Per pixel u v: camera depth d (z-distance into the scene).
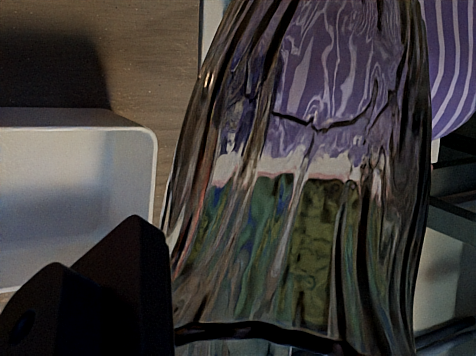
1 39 0.484
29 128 0.444
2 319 0.105
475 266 1.450
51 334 0.092
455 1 0.814
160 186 0.598
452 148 1.598
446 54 0.801
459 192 1.355
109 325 0.099
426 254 1.329
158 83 0.571
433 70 0.790
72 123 0.471
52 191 0.533
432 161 1.004
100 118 0.500
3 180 0.507
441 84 0.810
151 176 0.511
